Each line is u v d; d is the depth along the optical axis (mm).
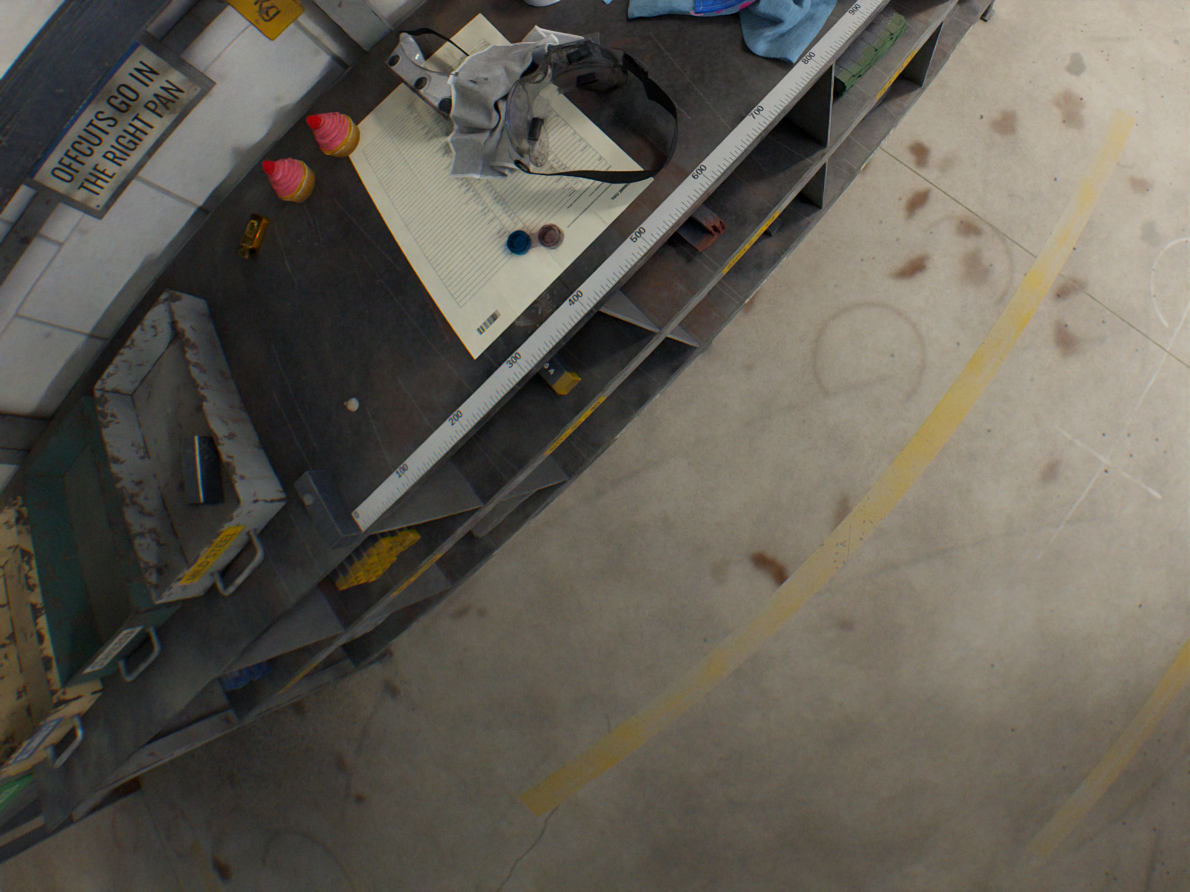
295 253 613
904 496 1059
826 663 858
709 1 729
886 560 981
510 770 705
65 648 234
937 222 1407
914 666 825
